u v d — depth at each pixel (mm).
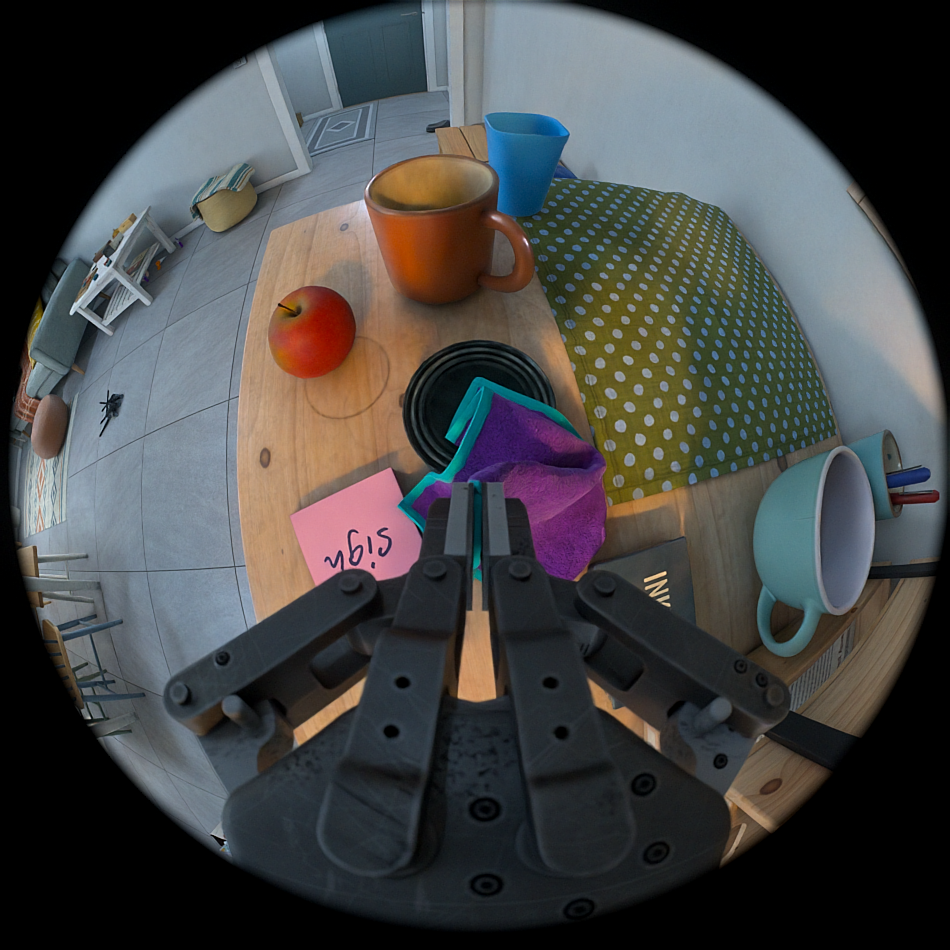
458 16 449
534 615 62
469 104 1107
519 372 194
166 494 926
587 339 232
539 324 235
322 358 190
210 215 1041
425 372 192
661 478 211
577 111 500
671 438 216
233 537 907
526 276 185
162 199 886
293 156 1152
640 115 334
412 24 815
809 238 186
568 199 268
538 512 172
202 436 975
